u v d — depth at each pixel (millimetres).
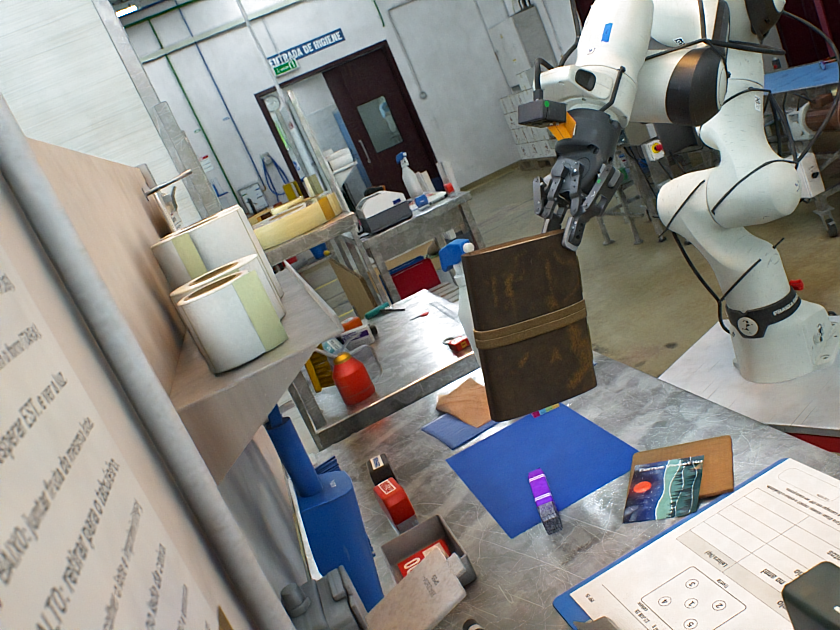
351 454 1427
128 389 453
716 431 999
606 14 970
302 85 13842
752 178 1256
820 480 820
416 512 1123
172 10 9729
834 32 5934
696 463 943
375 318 2344
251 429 567
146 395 455
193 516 487
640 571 803
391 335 2086
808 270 3575
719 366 1516
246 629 479
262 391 565
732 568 753
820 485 813
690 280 4080
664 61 1007
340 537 705
